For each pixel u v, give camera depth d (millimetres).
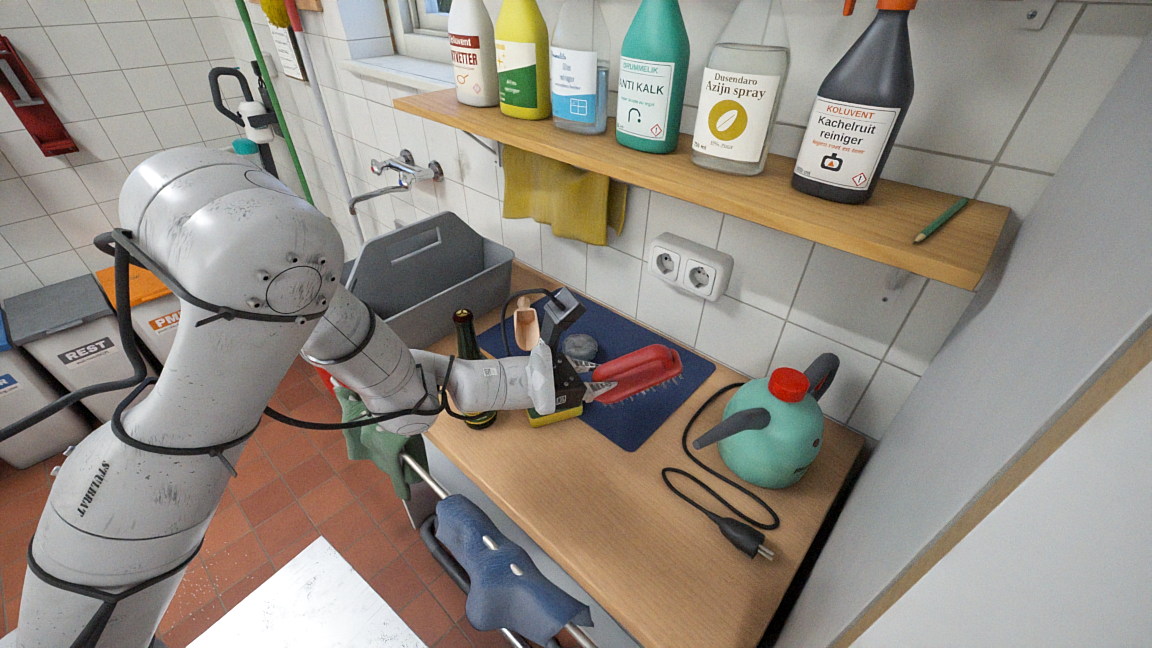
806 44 591
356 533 1580
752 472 687
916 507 259
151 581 317
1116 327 141
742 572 608
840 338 738
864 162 498
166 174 257
